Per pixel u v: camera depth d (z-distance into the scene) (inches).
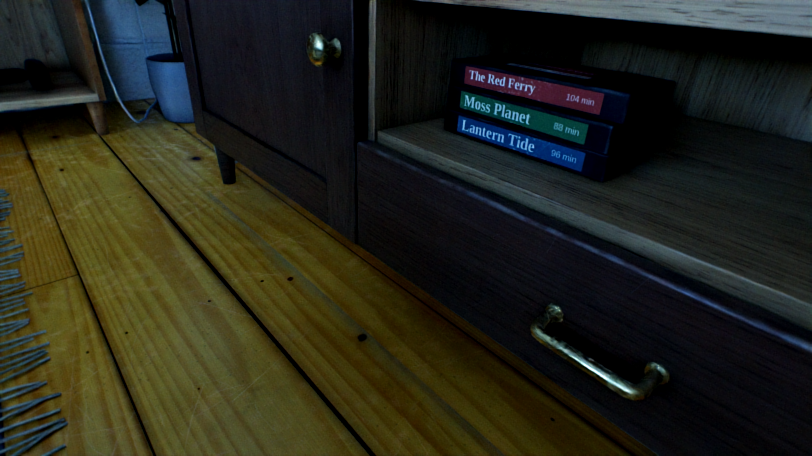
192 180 37.43
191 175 38.33
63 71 52.45
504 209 13.84
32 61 42.60
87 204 32.71
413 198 16.99
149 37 58.25
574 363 11.73
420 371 20.25
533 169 15.75
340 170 20.33
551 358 14.08
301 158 23.44
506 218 13.84
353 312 23.61
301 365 20.20
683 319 10.64
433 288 17.65
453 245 16.04
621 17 10.62
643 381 11.01
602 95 14.09
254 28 23.26
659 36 24.34
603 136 14.20
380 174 18.14
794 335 9.17
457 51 20.42
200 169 39.60
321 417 17.86
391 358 20.86
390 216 18.45
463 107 18.32
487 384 19.79
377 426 17.63
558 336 13.62
